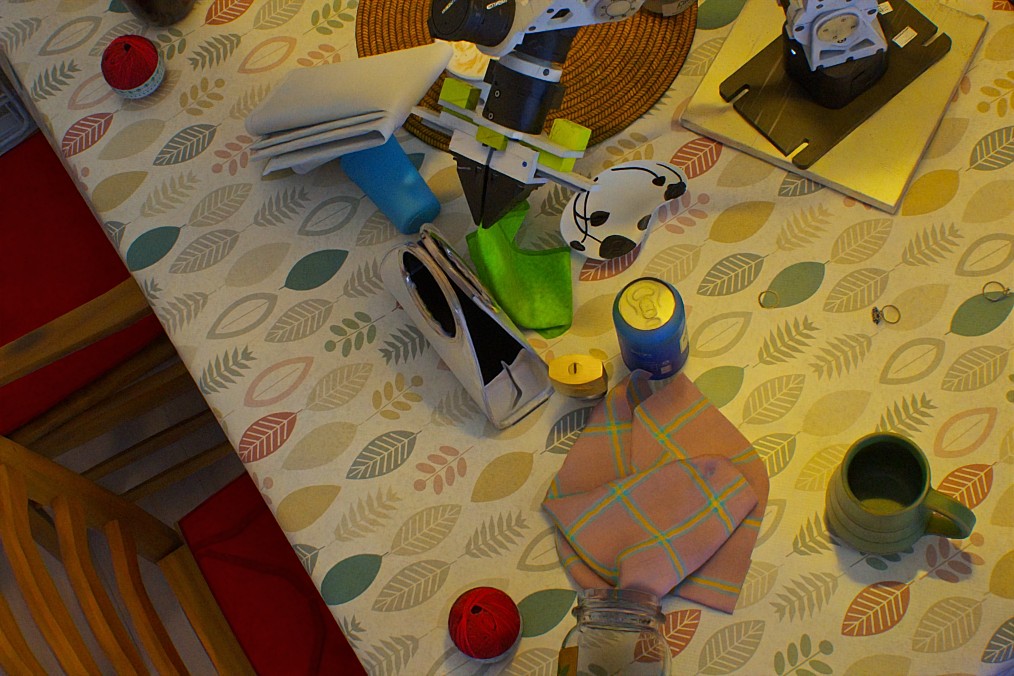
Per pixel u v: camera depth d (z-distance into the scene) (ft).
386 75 5.179
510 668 4.817
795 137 5.218
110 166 5.709
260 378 5.302
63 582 7.891
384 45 5.704
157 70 5.697
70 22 5.987
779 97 5.282
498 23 4.522
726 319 5.122
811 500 4.860
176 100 5.778
